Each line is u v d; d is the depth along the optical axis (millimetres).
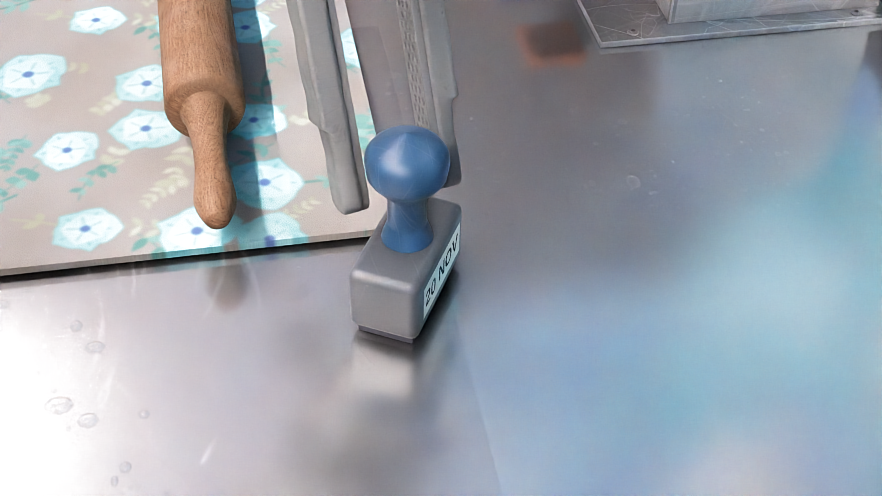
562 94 624
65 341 490
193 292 512
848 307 513
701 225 550
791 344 496
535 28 670
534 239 541
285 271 523
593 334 498
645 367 485
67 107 598
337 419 463
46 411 464
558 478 444
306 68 453
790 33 670
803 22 671
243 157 571
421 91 472
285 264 526
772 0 669
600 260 531
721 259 533
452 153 481
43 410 464
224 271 522
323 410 466
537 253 534
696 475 446
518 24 672
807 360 490
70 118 591
